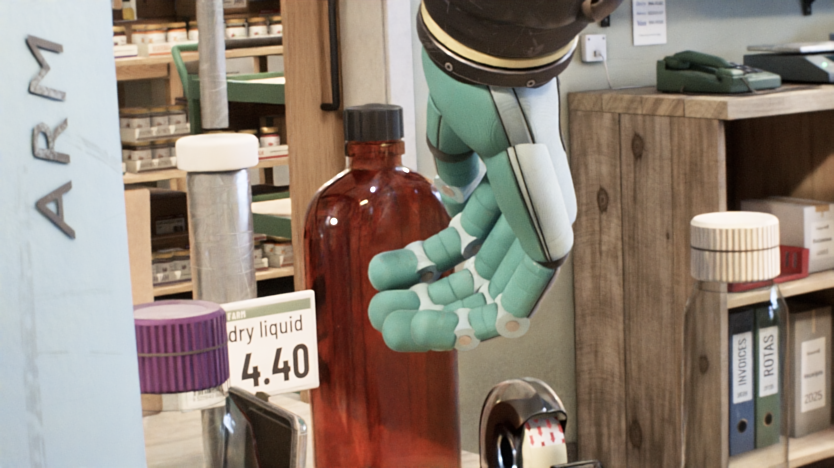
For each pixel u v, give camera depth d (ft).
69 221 0.745
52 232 0.733
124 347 0.773
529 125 2.209
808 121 13.674
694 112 12.314
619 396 13.302
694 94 12.537
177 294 22.865
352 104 12.728
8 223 0.705
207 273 2.953
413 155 12.542
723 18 14.249
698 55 12.703
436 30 2.157
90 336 0.748
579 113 13.273
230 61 29.297
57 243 0.735
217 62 2.931
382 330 2.525
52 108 0.745
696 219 2.662
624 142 12.934
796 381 13.436
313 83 12.808
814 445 13.276
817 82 13.523
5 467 0.682
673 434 12.891
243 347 2.956
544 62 2.155
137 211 3.867
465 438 13.131
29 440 0.697
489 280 2.552
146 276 3.904
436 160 2.551
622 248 13.098
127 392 0.770
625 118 12.894
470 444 13.164
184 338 2.030
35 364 0.709
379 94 12.450
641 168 12.826
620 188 13.028
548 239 2.323
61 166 0.745
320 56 12.819
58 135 0.744
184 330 2.029
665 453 12.983
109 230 0.774
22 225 0.714
